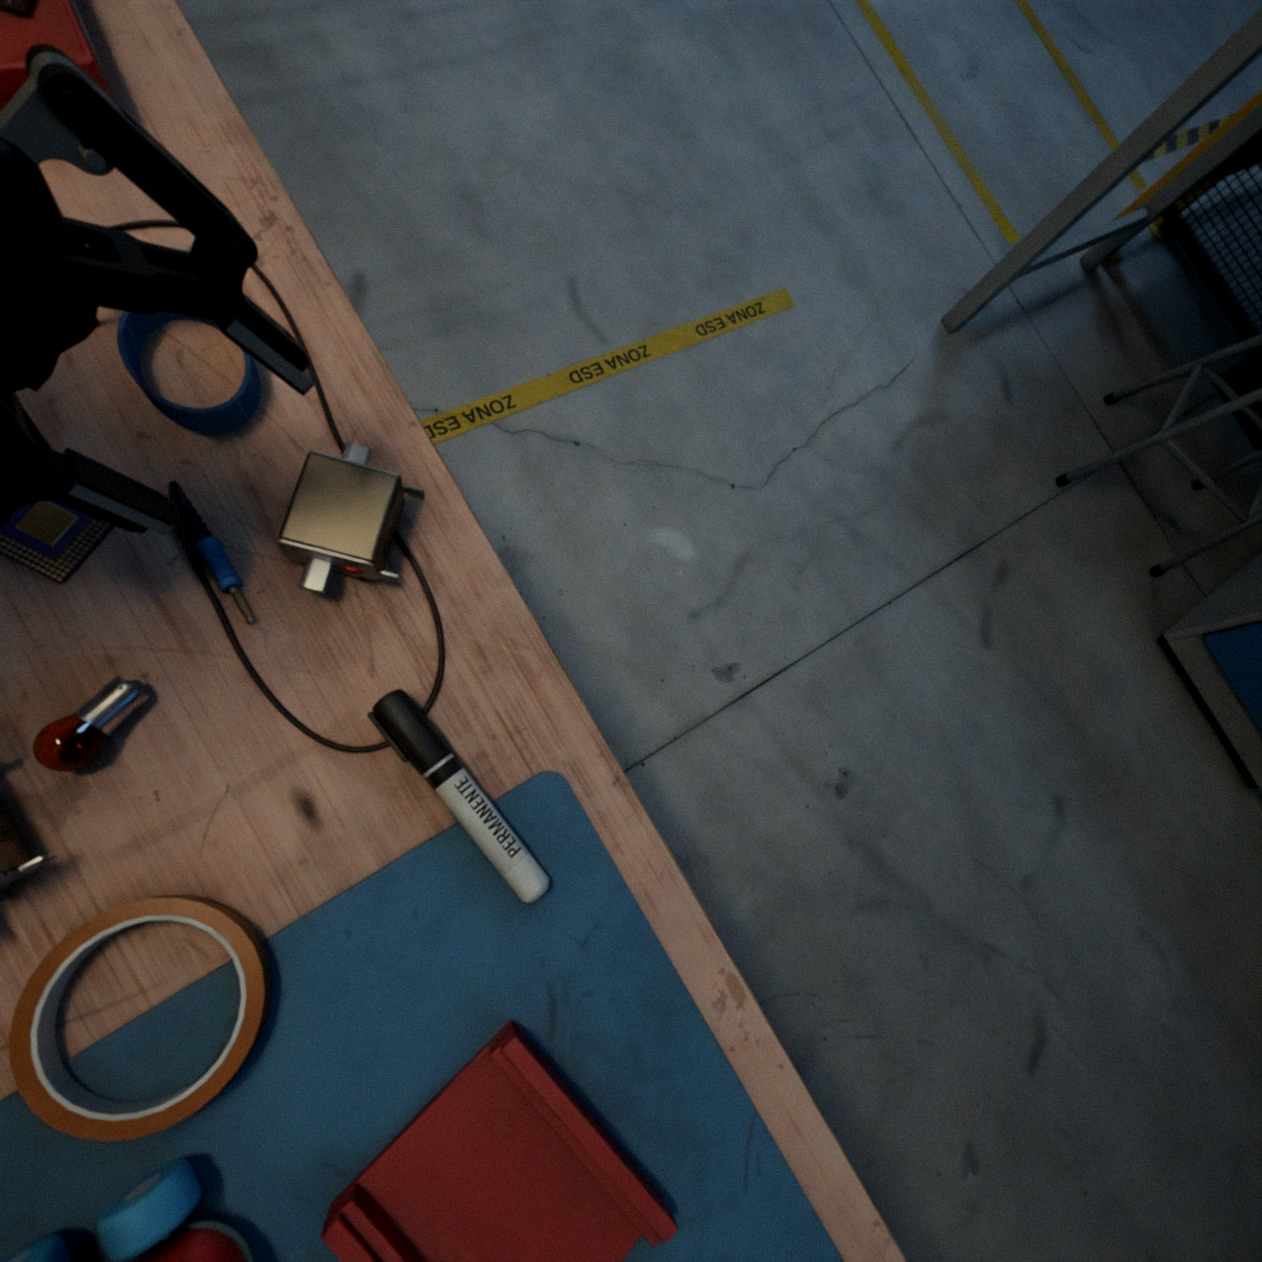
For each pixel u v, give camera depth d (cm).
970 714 137.8
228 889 29.2
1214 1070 136.3
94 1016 27.0
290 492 33.5
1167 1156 128.9
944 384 155.7
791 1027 113.6
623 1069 32.1
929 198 167.9
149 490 26.7
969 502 150.1
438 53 135.3
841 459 142.4
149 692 30.0
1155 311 184.3
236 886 29.3
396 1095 29.2
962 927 126.9
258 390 33.8
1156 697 153.6
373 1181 27.9
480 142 133.6
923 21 182.5
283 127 122.2
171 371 33.1
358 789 31.5
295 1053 28.5
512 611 35.5
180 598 31.1
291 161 121.2
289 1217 27.3
